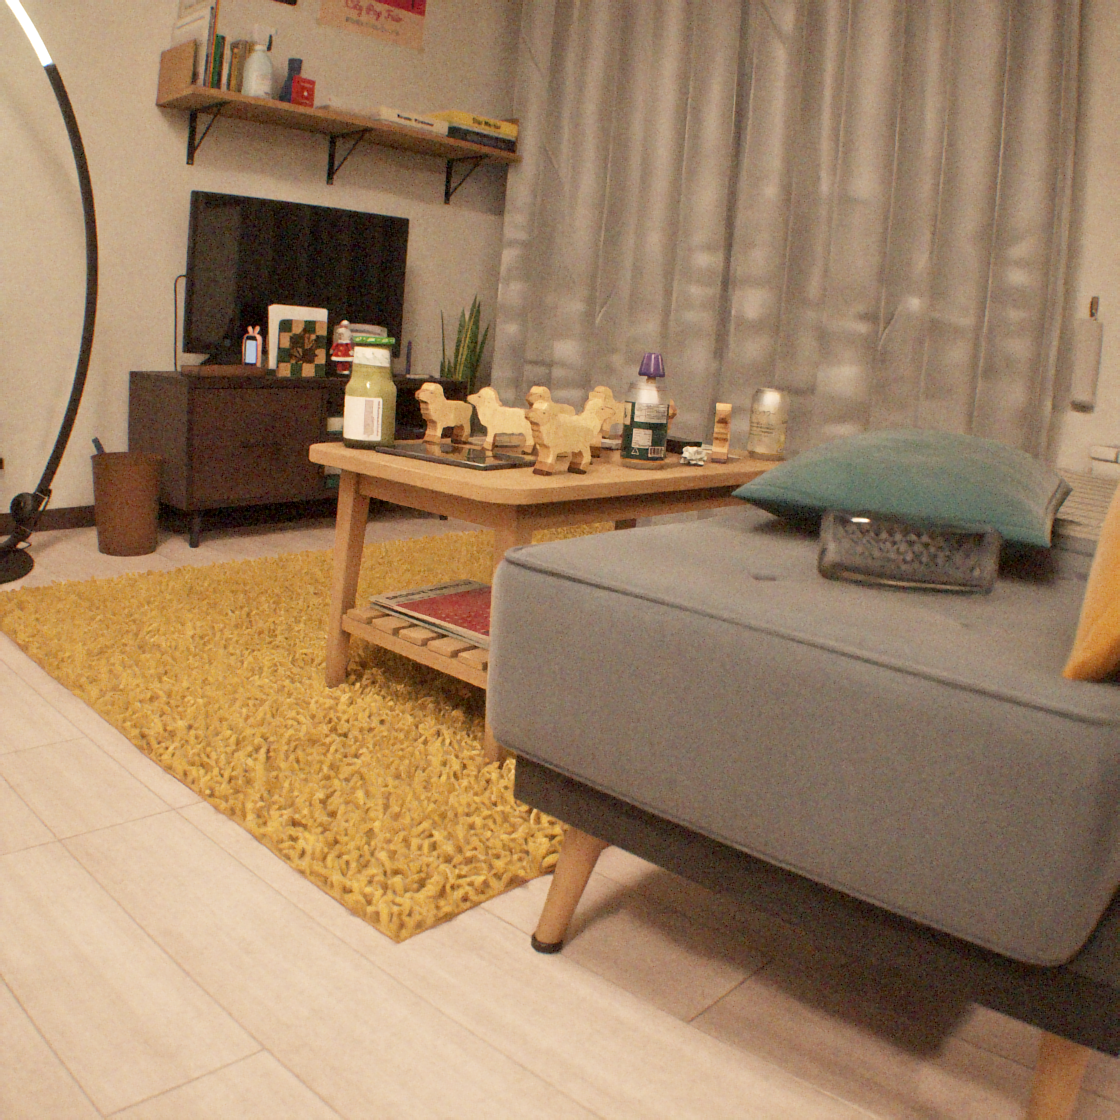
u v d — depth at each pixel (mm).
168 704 1411
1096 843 545
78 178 2378
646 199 2948
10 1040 710
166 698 1438
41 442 2462
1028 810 563
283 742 1319
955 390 2439
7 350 2342
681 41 2851
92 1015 762
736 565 859
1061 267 2207
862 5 2424
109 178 2442
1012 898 572
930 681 606
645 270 2995
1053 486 1063
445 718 1463
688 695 724
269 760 1263
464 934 961
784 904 720
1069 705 554
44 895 925
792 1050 812
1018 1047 811
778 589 765
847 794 645
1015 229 2273
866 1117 727
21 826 1051
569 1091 748
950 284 2390
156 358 2665
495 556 1292
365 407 1439
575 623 789
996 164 2279
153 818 1117
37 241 2337
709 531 978
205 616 1829
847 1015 863
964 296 2393
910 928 653
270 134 2769
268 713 1416
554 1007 857
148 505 2327
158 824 1104
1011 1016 605
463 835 1123
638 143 3010
